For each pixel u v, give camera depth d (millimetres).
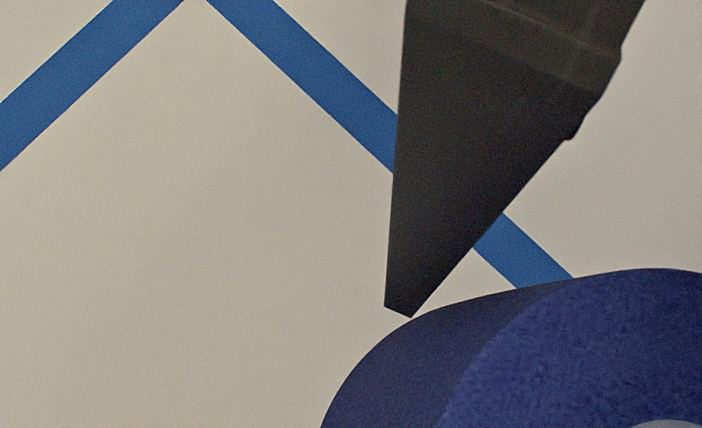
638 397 218
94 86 623
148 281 603
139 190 613
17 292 594
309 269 614
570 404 215
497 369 215
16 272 596
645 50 666
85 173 612
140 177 615
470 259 626
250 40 639
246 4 644
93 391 587
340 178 628
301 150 629
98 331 594
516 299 231
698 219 647
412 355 247
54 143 614
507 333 216
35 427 580
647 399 218
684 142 656
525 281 627
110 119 620
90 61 626
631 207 643
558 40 178
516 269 628
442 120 199
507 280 626
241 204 618
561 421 215
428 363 234
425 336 251
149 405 589
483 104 191
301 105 634
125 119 621
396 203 225
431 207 222
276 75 637
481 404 213
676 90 663
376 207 626
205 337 600
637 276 221
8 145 610
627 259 636
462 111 195
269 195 621
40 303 594
